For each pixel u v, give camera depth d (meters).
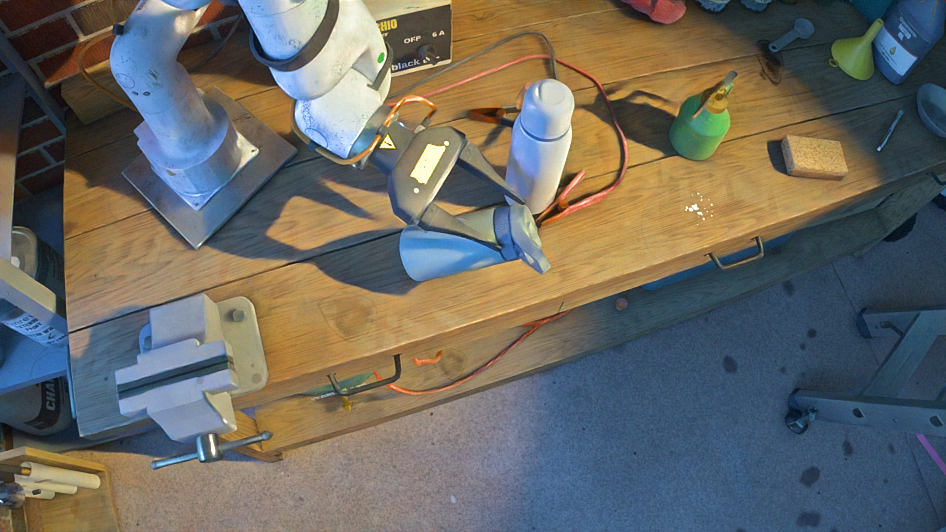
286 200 0.849
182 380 0.619
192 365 0.626
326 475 1.526
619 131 0.906
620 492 1.526
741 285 1.552
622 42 0.987
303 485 1.512
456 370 1.447
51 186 1.120
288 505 1.489
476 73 0.948
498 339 1.480
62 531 1.391
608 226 0.846
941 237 1.866
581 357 1.544
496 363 1.456
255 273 0.806
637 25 1.005
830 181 0.892
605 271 0.819
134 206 0.841
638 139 0.907
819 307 1.745
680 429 1.594
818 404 1.477
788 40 1.001
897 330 1.503
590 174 0.879
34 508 1.426
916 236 1.862
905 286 1.781
